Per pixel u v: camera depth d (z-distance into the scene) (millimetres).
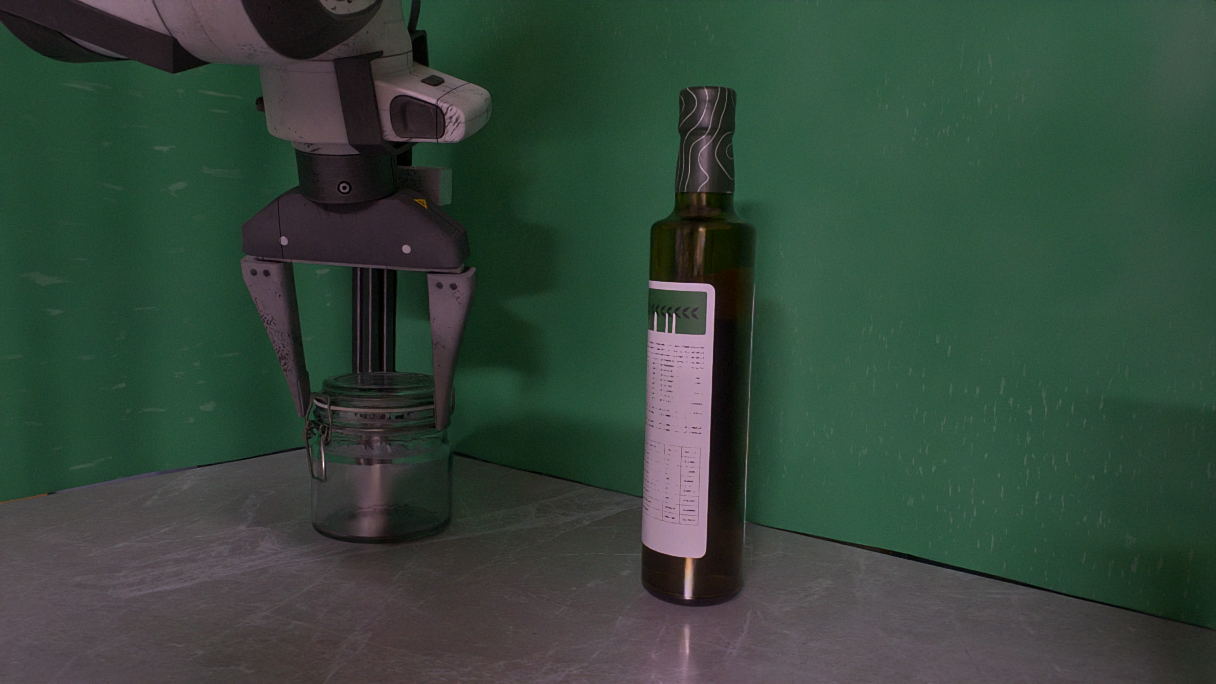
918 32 619
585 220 796
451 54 884
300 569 583
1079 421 572
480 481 810
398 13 535
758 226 693
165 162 788
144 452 800
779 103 677
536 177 832
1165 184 538
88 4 427
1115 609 559
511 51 837
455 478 817
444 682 440
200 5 414
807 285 676
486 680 443
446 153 898
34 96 703
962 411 617
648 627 511
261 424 881
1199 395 533
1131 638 517
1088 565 574
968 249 607
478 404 893
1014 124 584
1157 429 547
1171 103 534
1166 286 541
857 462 665
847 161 654
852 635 509
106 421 768
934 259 623
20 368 709
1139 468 554
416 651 472
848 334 662
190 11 418
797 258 678
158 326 799
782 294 686
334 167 548
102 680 432
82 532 641
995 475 608
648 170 754
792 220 678
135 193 773
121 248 767
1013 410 597
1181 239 535
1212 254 527
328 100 518
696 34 721
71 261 735
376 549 625
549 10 813
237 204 839
